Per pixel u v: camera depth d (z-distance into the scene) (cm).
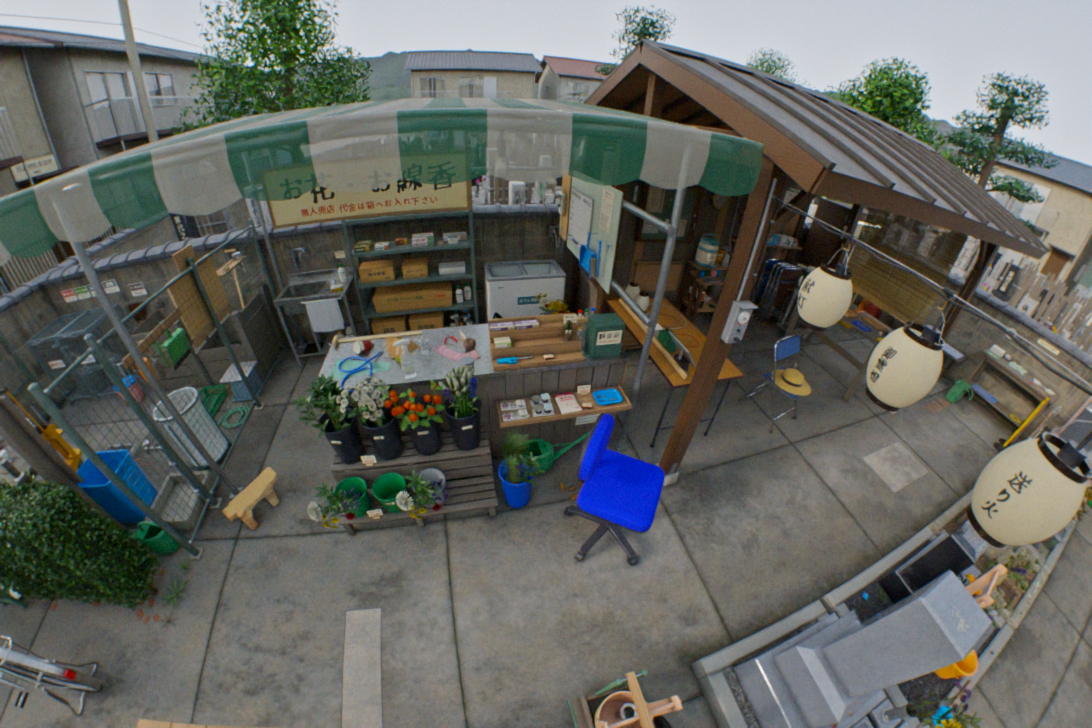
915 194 116.8
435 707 139.4
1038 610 144.5
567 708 144.1
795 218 434.0
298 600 170.9
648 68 185.7
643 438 298.4
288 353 363.1
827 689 102.4
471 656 162.0
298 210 136.3
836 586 190.8
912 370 66.5
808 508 242.2
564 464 272.9
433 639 166.9
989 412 344.3
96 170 61.7
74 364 109.3
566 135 98.0
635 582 200.8
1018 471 38.1
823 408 339.5
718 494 254.3
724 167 115.1
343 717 128.0
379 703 136.7
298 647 150.3
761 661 131.7
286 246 317.8
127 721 92.3
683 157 110.2
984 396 336.7
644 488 193.9
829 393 361.0
